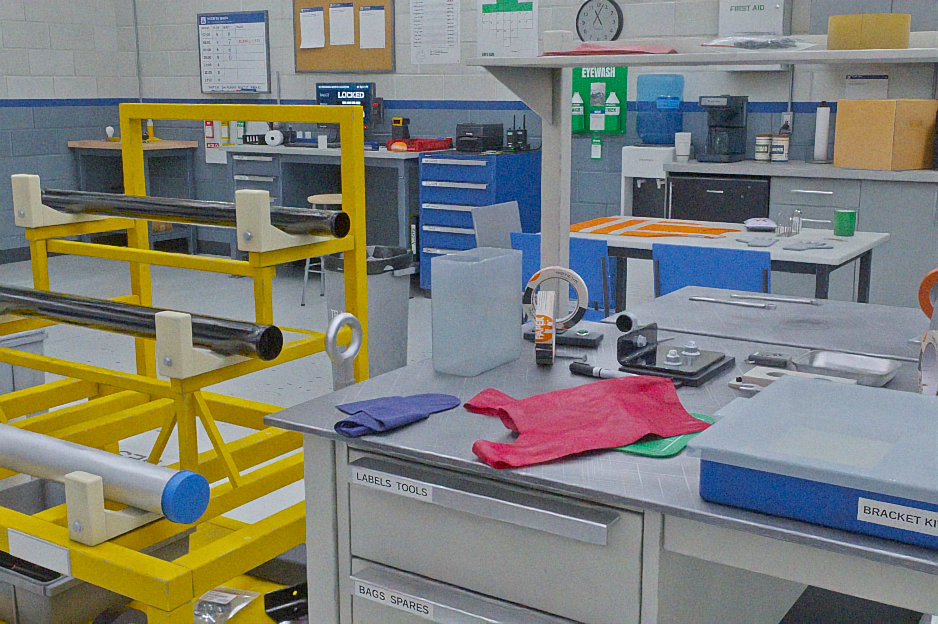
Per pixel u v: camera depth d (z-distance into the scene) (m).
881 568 1.044
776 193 5.601
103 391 2.749
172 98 8.721
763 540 1.106
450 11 7.162
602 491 1.148
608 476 1.187
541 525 1.204
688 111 6.390
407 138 7.218
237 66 8.247
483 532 1.293
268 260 2.005
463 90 7.213
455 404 1.447
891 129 5.253
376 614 1.411
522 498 1.235
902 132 5.277
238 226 1.985
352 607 1.438
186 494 1.765
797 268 3.877
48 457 1.918
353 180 2.185
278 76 8.053
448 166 6.634
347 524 1.413
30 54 8.318
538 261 3.953
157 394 1.949
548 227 1.938
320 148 7.175
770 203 5.641
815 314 2.028
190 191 8.671
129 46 8.891
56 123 8.569
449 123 7.317
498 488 1.266
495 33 7.005
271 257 2.011
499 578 1.292
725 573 1.361
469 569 1.314
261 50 8.089
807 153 6.060
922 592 1.027
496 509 1.235
